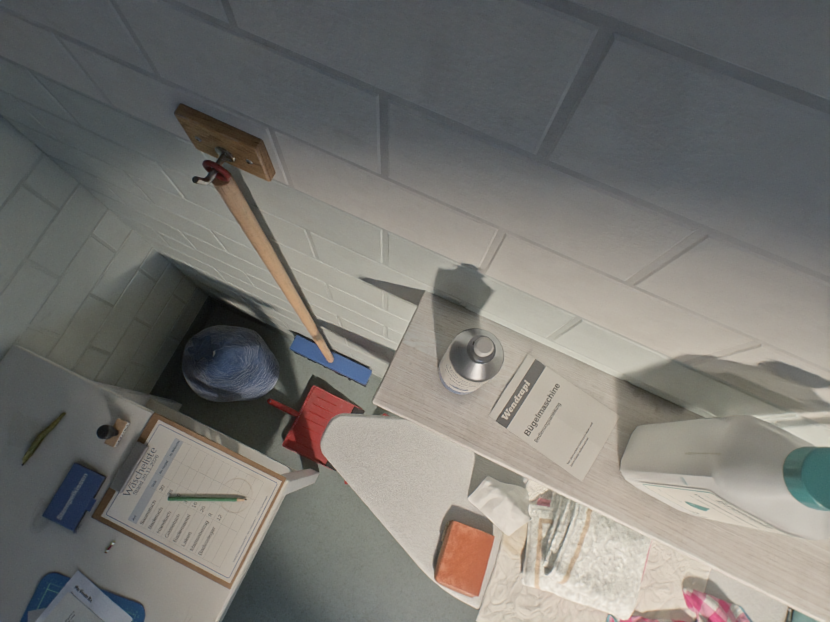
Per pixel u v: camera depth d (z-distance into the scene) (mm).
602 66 288
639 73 281
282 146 552
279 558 1885
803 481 452
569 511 1075
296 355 2078
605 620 1069
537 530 1090
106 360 1582
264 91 468
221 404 2020
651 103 295
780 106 264
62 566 1068
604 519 1069
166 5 418
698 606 1053
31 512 1093
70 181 1159
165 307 1763
